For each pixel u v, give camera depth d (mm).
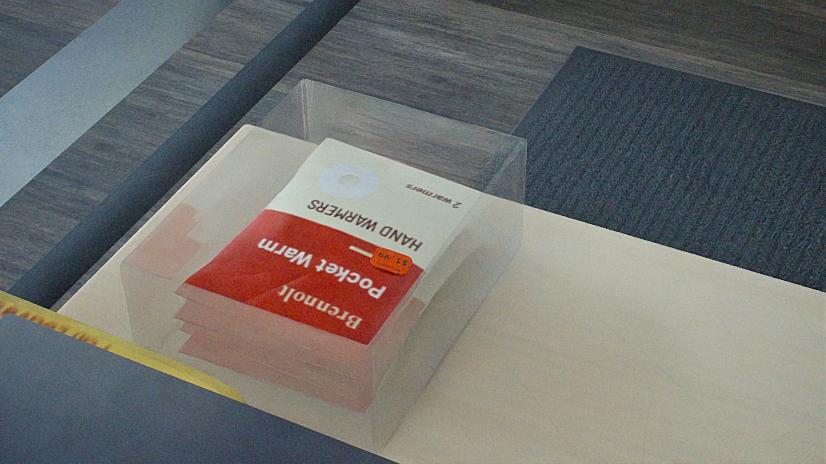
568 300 757
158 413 193
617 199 2032
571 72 2276
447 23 2405
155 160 2121
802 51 2329
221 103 2227
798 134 2144
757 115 2182
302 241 719
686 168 2084
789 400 701
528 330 740
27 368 200
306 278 701
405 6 2447
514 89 2256
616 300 756
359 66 2310
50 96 2246
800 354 724
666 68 2290
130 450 188
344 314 685
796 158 2099
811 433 684
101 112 2219
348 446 188
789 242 1957
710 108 2198
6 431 191
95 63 2315
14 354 202
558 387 709
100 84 2270
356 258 711
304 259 710
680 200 2030
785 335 735
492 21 2408
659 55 2324
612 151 2118
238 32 2390
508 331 739
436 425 691
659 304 754
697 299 756
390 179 763
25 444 189
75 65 2311
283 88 2265
